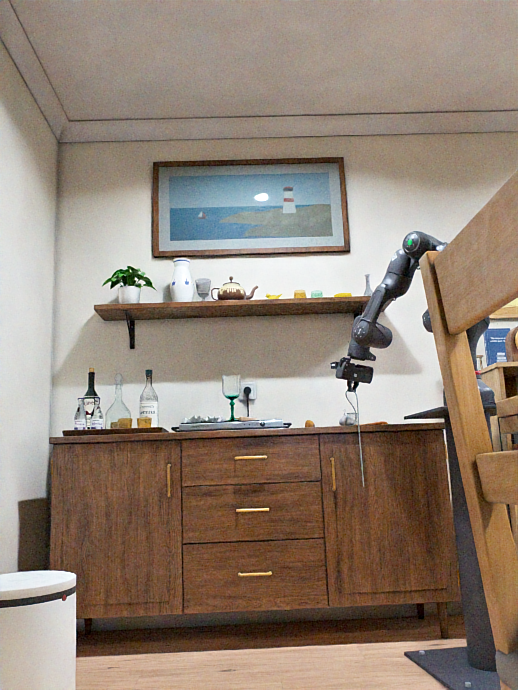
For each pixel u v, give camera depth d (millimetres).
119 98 3033
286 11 2506
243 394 2991
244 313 3019
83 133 3243
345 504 2462
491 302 566
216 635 2600
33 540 2664
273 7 2482
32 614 1386
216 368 3025
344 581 2403
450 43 2734
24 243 2678
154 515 2439
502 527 642
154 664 2228
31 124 2825
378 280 3134
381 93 3077
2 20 2439
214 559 2412
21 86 2708
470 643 2030
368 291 3121
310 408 2994
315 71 2888
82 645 2525
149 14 2493
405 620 2728
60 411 2967
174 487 2465
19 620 1372
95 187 3205
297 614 2791
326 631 2594
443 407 2018
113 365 3017
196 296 3097
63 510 2438
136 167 3232
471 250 594
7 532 2378
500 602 627
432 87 3045
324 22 2576
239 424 2545
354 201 3219
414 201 3226
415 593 2402
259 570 2407
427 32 2659
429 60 2843
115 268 3118
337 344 3062
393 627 2615
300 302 2873
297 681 1985
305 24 2583
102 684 2031
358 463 2496
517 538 2450
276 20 2554
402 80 2981
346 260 3152
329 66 2857
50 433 2944
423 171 3262
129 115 3178
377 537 2439
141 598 2375
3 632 1361
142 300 3087
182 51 2717
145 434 2492
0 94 2459
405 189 3238
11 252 2520
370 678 1986
